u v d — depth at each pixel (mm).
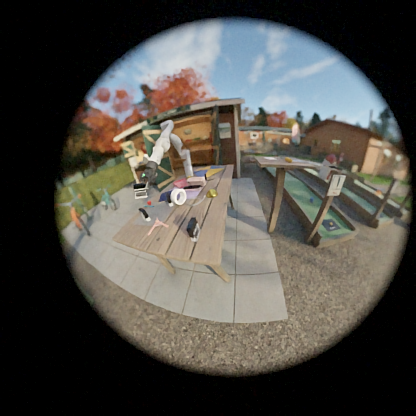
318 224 919
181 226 493
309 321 400
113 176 3139
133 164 2799
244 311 574
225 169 1381
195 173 1302
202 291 732
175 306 576
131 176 4226
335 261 775
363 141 3338
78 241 869
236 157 2929
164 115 2002
